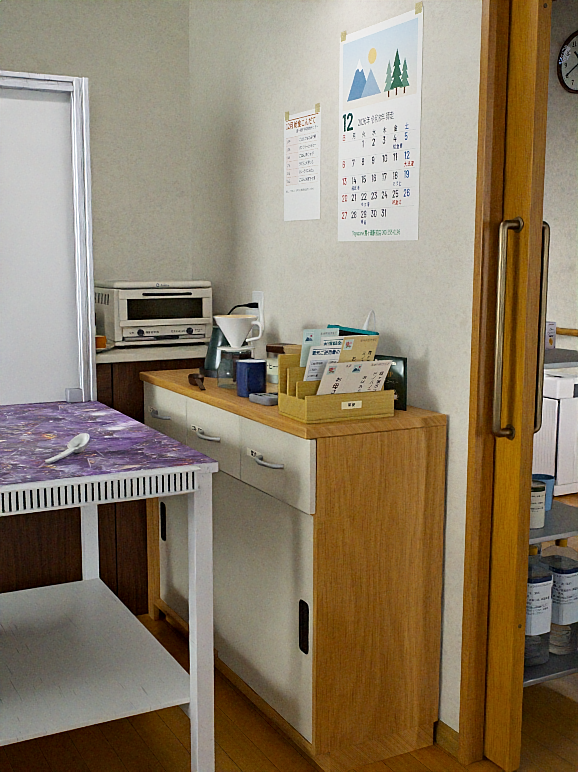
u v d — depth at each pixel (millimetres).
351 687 2092
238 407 2230
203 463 1868
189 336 3103
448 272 2093
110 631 2317
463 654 2118
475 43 1963
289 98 2678
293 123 2664
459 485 2109
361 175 2374
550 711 2397
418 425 2082
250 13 2857
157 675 2078
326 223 2544
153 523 2914
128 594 2994
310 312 2654
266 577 2231
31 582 2839
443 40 2054
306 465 1977
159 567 2944
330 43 2465
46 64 3066
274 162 2784
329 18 2461
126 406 2909
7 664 2131
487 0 1904
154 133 3268
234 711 2393
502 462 2046
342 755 2110
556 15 4545
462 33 1997
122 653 2191
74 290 2606
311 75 2562
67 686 2024
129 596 2997
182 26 3265
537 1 1862
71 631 2316
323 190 2546
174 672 2093
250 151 2919
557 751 2205
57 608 2465
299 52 2611
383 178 2289
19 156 2492
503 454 2042
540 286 2001
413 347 2229
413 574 2133
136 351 2948
